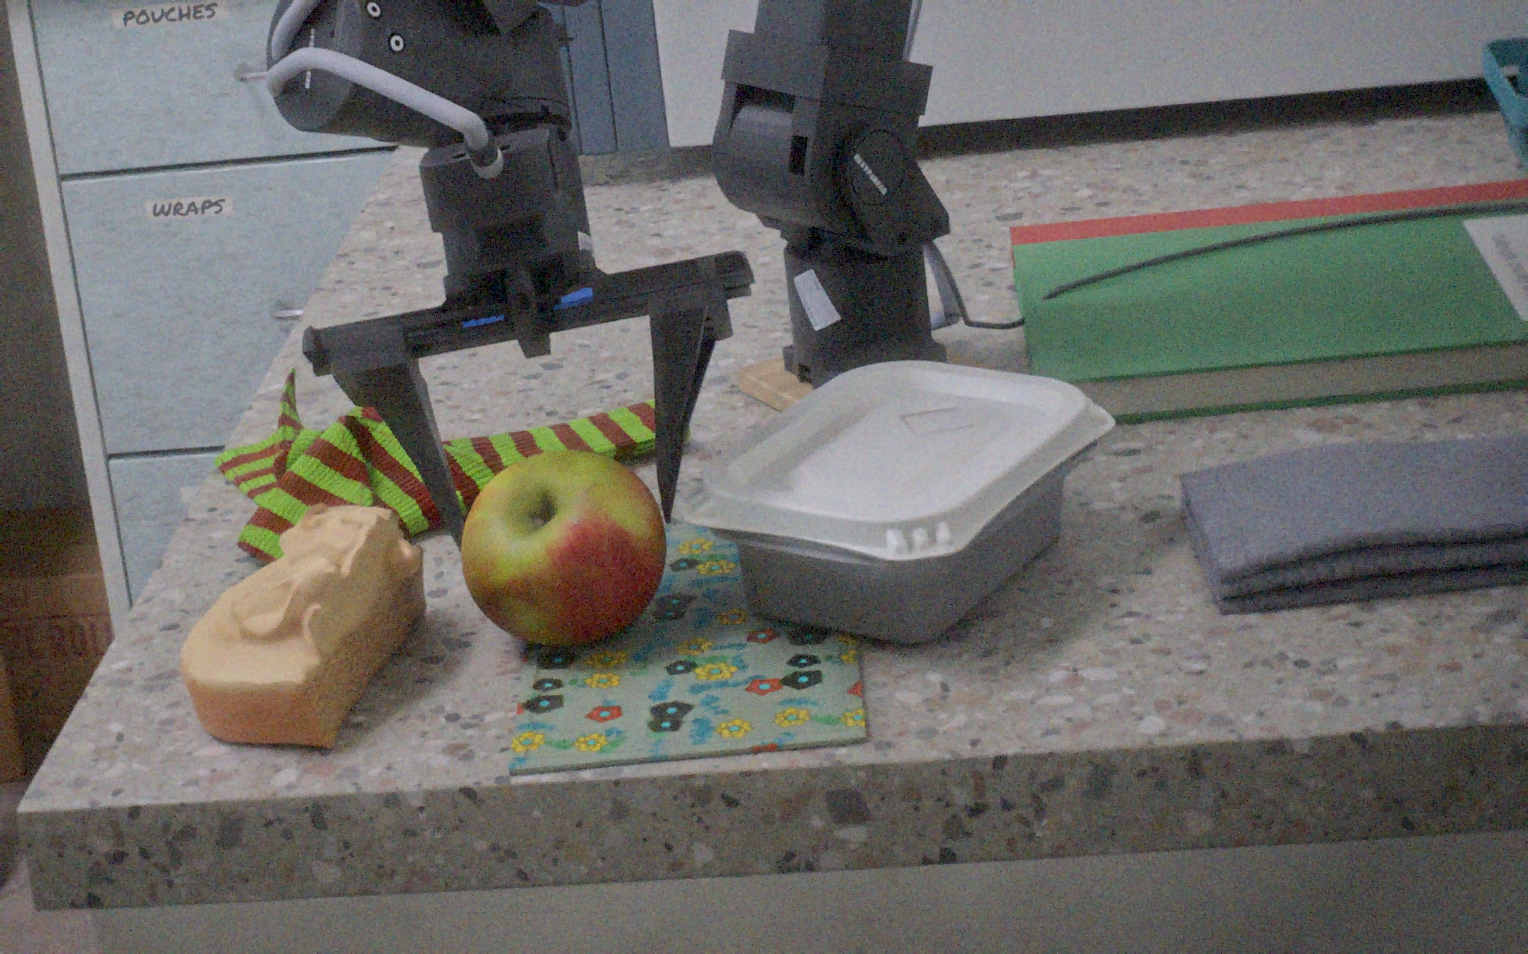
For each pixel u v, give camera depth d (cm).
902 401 124.8
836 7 133.9
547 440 137.0
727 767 109.1
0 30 329.8
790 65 134.3
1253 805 107.1
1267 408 133.9
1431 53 169.0
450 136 123.1
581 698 115.0
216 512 137.4
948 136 178.3
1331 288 140.7
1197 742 106.7
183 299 271.8
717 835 109.6
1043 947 109.4
